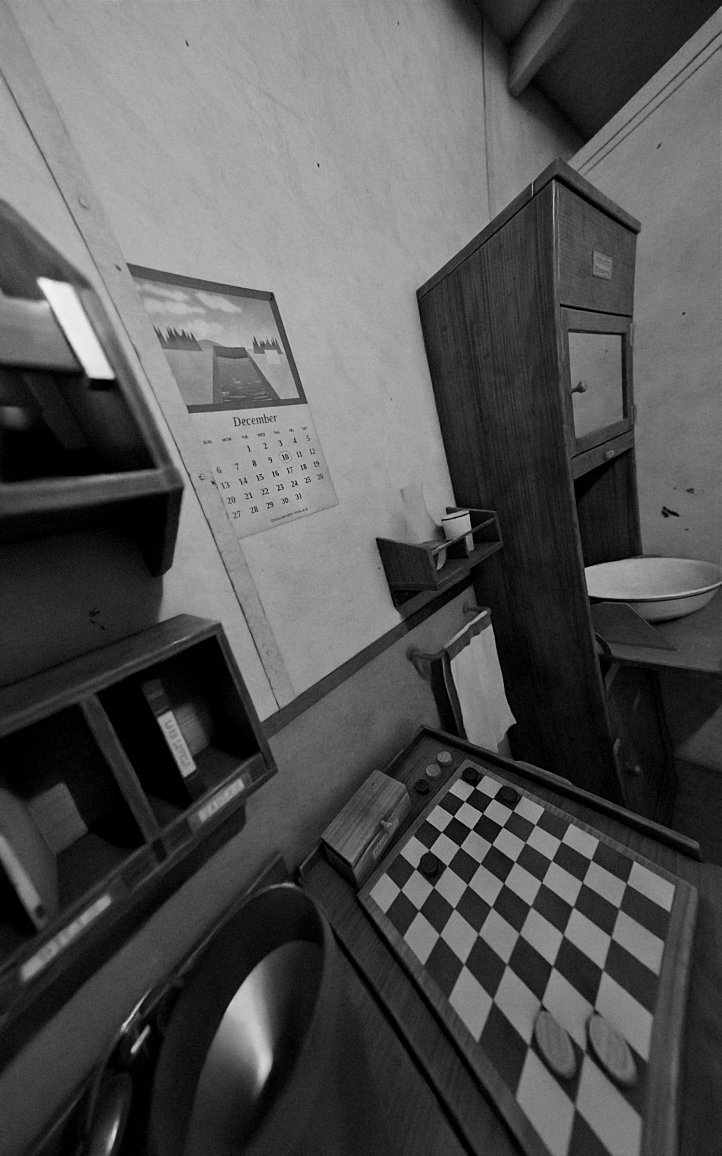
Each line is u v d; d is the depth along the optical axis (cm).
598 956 43.3
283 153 63.7
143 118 50.8
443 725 93.3
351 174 73.3
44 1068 44.6
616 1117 36.2
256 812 58.7
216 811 39.5
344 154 72.2
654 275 106.5
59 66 46.2
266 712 59.7
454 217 96.2
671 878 48.0
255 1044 36.1
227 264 56.6
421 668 87.5
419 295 85.7
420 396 87.9
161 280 50.5
